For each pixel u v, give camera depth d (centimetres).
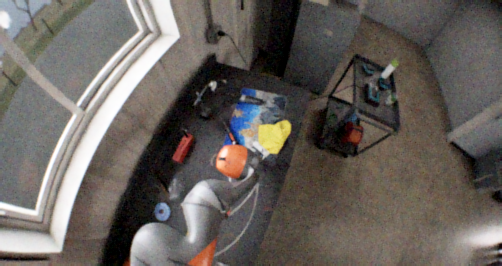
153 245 31.9
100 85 56.7
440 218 148.8
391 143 197.9
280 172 91.7
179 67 90.3
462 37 172.9
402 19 308.9
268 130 101.0
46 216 30.7
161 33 76.4
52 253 23.6
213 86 92.6
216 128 100.8
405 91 244.8
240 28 147.6
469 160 191.1
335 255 141.2
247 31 166.2
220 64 123.0
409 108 228.2
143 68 65.7
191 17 79.2
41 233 25.1
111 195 64.1
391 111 115.5
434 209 155.9
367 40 300.9
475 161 181.4
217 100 109.1
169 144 95.1
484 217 130.3
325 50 153.7
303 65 182.9
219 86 113.9
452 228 138.0
